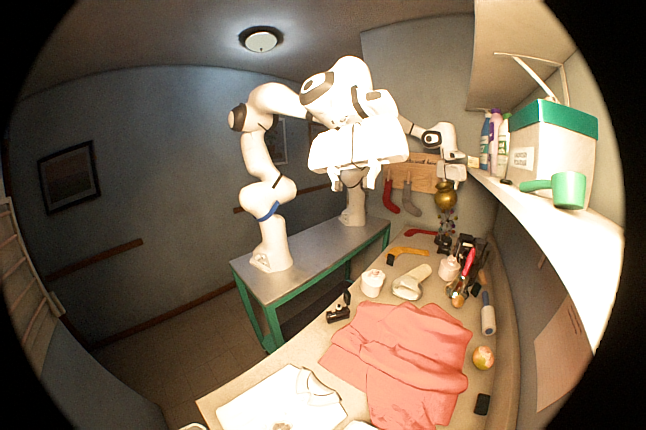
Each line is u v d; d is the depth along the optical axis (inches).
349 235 41.52
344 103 11.08
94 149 26.45
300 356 15.76
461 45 20.01
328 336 18.16
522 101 11.60
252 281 27.30
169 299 53.29
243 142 26.40
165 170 47.03
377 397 10.20
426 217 42.28
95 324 27.67
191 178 54.67
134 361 29.80
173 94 41.26
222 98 54.72
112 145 31.07
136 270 43.04
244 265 31.71
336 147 12.45
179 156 49.59
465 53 20.43
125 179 37.07
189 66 41.16
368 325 18.74
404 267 29.17
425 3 16.79
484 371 8.40
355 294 24.59
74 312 21.19
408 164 41.54
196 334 48.62
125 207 38.52
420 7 18.73
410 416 7.41
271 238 28.35
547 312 4.93
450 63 24.36
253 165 26.05
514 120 6.77
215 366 38.25
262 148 26.68
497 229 25.75
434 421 6.23
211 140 56.74
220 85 52.30
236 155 65.71
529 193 5.47
